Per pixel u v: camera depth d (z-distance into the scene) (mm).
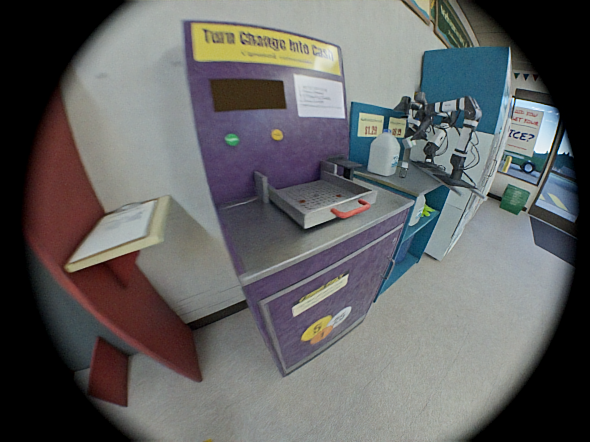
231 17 427
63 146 283
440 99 1030
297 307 434
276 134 531
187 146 579
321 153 660
